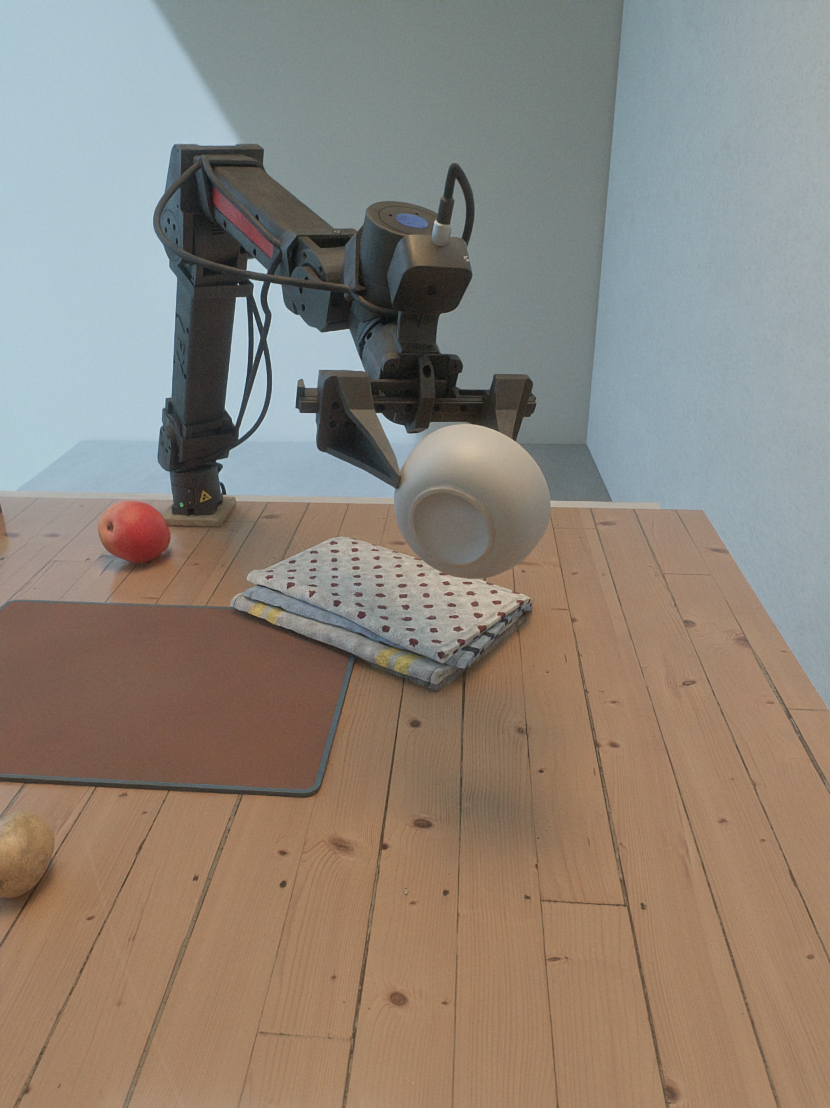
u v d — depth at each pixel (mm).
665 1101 420
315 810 608
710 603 882
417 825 594
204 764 649
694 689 741
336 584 849
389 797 620
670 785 629
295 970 489
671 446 2385
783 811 603
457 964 492
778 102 1624
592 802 613
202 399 981
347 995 474
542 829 589
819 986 477
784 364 1577
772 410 1634
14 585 933
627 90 3070
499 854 569
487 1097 422
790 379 1548
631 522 1077
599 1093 424
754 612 864
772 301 1641
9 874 518
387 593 837
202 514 1080
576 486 3415
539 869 556
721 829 588
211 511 1079
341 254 664
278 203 732
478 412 596
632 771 644
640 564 967
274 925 518
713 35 2044
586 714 709
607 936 508
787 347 1564
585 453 3789
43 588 925
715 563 968
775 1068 434
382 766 651
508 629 821
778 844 575
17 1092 426
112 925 519
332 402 550
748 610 868
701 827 590
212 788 624
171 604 890
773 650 798
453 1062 439
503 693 738
